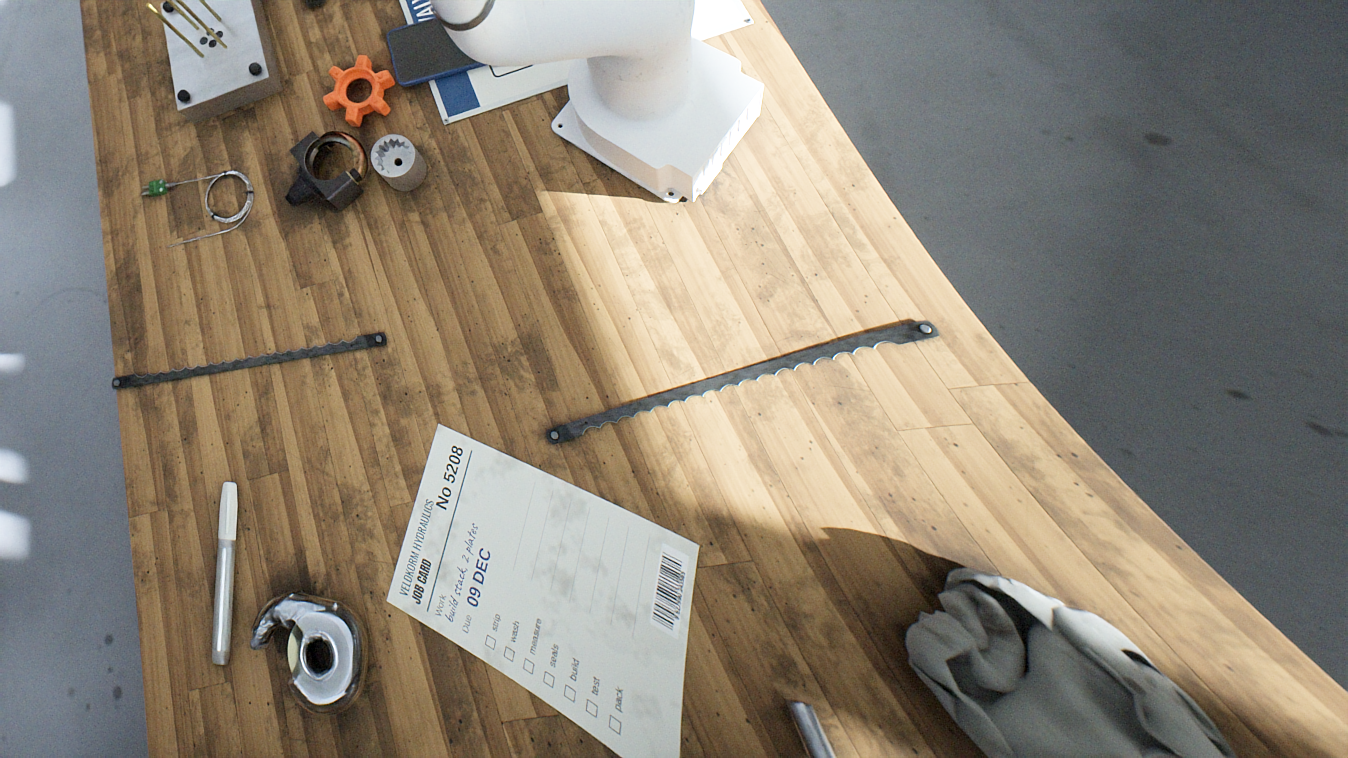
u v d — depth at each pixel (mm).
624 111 798
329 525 837
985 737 632
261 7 1131
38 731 1667
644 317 812
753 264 798
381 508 826
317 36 1083
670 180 826
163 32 1183
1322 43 1454
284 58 1087
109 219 1083
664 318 805
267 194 1013
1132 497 674
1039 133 1484
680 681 701
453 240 908
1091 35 1523
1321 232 1369
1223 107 1443
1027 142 1484
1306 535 1274
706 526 731
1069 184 1446
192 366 958
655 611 721
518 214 895
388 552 809
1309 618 1254
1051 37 1538
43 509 1844
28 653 1731
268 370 924
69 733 1644
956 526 687
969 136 1512
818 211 797
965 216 1467
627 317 817
